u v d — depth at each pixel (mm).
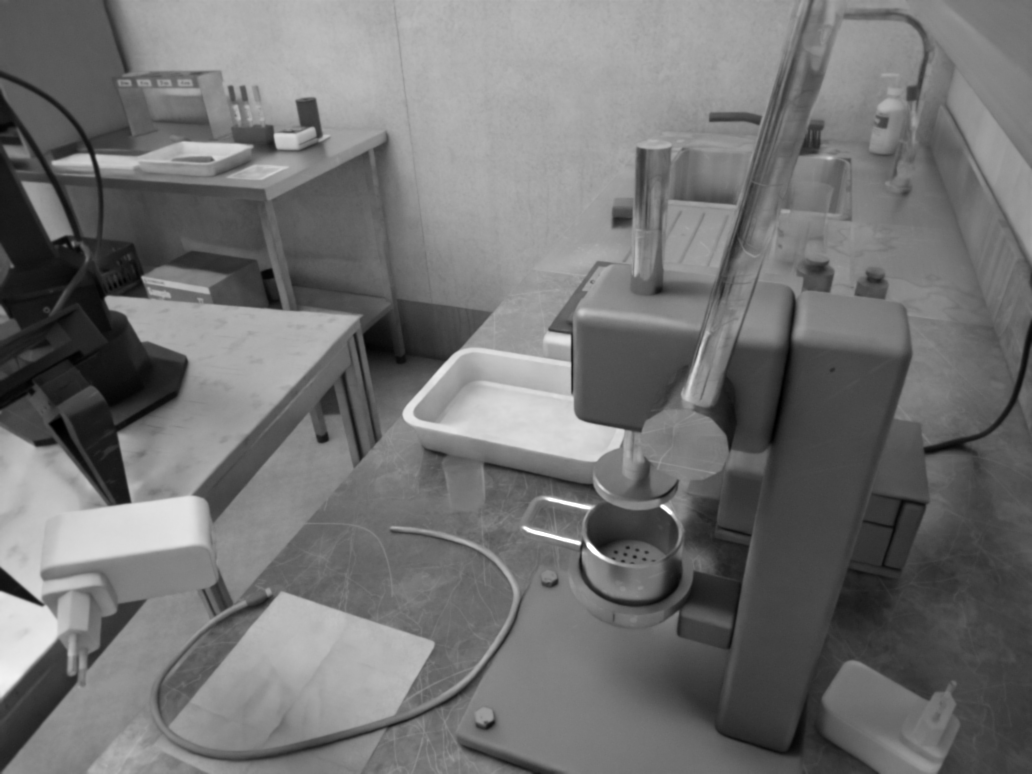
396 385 2565
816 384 311
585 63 1923
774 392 316
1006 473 699
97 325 794
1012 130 216
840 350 298
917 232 1235
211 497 713
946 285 1056
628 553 468
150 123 2446
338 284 2692
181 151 2107
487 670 529
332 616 593
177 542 348
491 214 2284
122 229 2989
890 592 585
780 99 217
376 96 2212
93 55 2368
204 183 1856
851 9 1290
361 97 2233
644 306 329
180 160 2013
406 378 2602
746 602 398
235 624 591
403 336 2704
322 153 2047
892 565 587
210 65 2379
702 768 457
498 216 2278
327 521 692
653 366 329
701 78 1833
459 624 582
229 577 1823
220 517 2018
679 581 452
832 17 201
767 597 389
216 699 531
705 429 287
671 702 498
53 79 2254
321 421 2257
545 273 1159
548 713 496
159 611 1737
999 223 998
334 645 568
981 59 273
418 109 2182
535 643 546
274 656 562
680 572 458
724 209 1373
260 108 2143
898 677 518
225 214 2719
